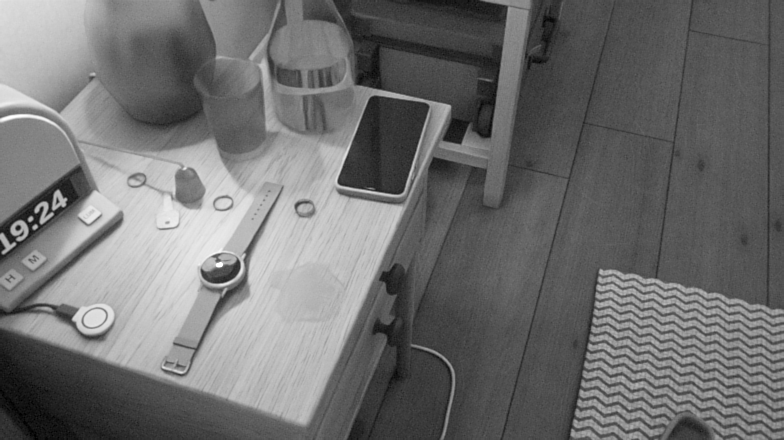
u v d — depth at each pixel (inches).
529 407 48.45
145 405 27.71
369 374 43.45
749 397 48.70
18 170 24.99
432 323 52.75
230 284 25.98
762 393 48.90
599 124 66.94
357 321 25.96
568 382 49.67
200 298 25.79
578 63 72.92
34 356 27.80
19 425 36.83
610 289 54.28
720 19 78.14
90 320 25.26
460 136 65.79
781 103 69.04
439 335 52.09
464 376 49.95
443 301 54.01
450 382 49.64
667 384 49.33
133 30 28.37
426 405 48.52
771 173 62.89
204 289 25.99
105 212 28.11
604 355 50.59
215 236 28.15
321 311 25.91
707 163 63.66
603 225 58.93
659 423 47.47
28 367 28.95
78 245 27.16
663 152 64.54
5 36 29.88
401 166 30.14
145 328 25.41
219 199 29.42
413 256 40.03
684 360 50.54
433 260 56.52
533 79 71.21
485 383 49.60
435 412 48.19
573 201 60.64
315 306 26.02
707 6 79.76
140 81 29.66
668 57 73.65
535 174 62.68
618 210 60.00
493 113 56.36
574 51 74.22
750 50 74.52
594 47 74.69
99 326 25.09
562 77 71.43
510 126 53.33
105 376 26.86
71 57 33.96
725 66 72.74
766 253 57.09
